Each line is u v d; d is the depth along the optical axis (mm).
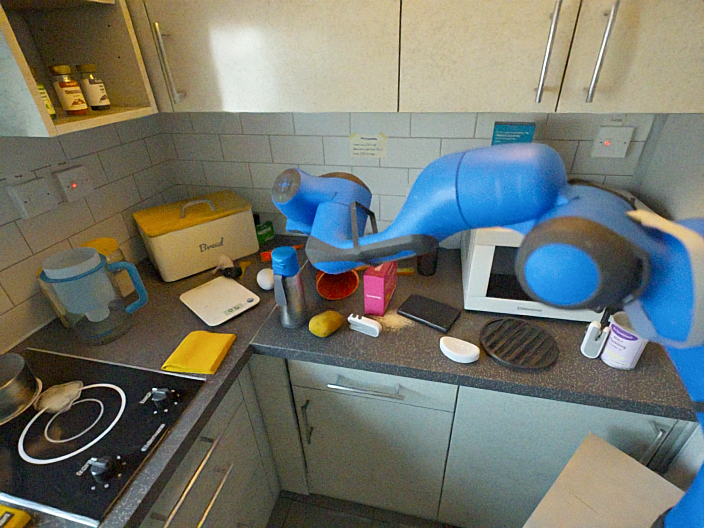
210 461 858
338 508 1404
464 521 1193
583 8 662
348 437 1097
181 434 699
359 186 639
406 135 1157
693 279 341
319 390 1013
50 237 997
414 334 925
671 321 368
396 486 1177
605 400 752
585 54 695
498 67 737
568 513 650
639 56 679
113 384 804
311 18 768
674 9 635
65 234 1037
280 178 646
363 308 1024
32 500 596
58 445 680
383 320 976
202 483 833
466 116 1090
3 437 698
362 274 1180
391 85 799
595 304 363
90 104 855
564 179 421
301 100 859
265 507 1205
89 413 740
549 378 791
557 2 633
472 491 1095
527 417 884
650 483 690
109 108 881
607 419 829
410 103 809
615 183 1092
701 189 808
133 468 638
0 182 873
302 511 1398
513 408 879
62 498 598
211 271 1224
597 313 876
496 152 437
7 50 619
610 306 377
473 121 1093
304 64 817
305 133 1228
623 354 786
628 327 767
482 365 828
